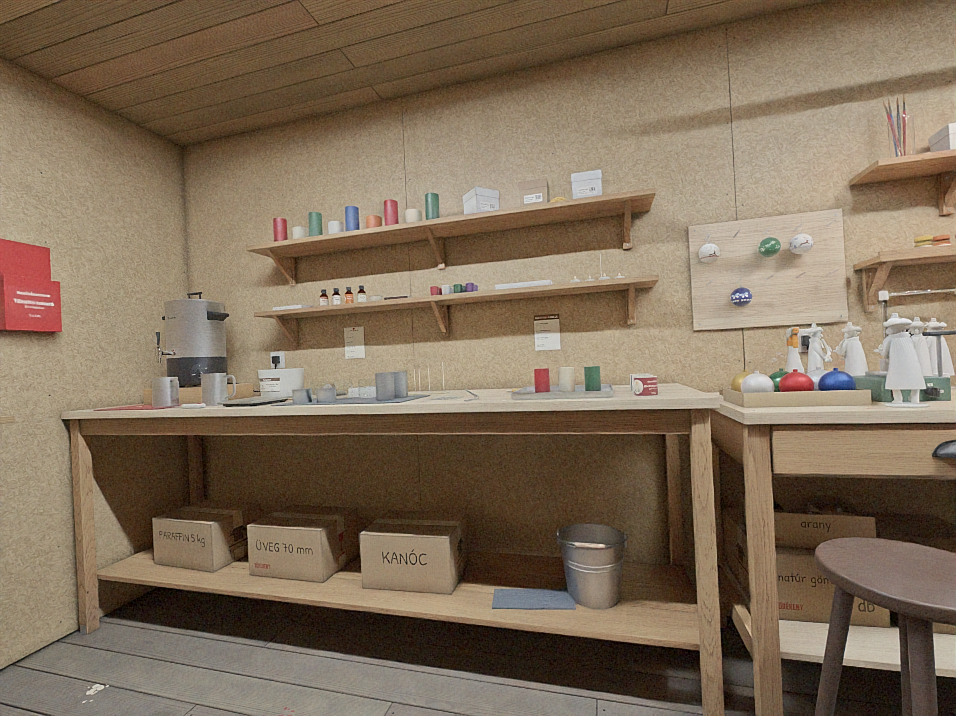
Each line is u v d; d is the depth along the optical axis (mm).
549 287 1635
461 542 1636
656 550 1702
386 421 1378
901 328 1054
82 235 1839
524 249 1832
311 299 2110
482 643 1561
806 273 1549
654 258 1697
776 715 1082
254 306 2199
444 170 1924
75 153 1828
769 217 1579
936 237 1385
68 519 1742
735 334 1623
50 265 1720
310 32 1568
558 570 1624
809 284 1547
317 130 2094
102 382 1887
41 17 1440
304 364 2123
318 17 1503
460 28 1585
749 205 1608
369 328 2027
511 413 1271
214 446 2273
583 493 1775
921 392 1117
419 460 1966
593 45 1704
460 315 1909
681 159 1668
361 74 1808
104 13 1438
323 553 1622
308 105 2002
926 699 728
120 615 1856
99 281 1895
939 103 1454
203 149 2278
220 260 2254
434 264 1939
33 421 1649
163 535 1824
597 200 1557
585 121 1762
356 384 2048
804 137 1560
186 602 1941
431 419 1338
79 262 1824
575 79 1771
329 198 2079
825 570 858
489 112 1868
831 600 1183
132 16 1462
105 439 1887
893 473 1009
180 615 1835
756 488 1091
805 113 1558
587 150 1761
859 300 1519
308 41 1611
